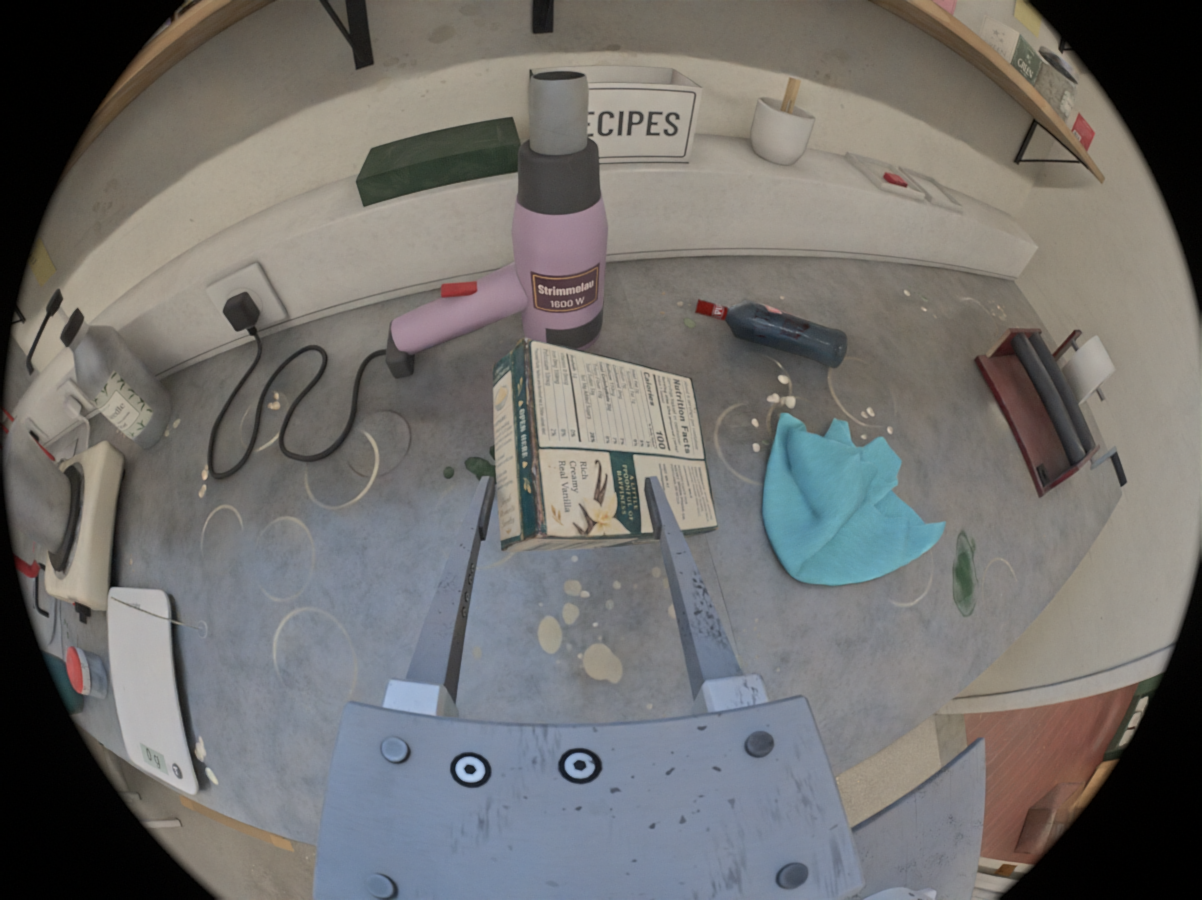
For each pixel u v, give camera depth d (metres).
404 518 0.316
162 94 0.131
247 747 0.196
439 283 0.429
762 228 0.452
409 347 0.356
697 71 0.351
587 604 0.295
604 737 0.072
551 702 0.260
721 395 0.386
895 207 0.431
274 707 0.224
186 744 0.163
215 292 0.308
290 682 0.238
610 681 0.269
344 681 0.248
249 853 0.492
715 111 0.402
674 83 0.343
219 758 0.179
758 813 0.055
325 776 0.204
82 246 0.180
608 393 0.202
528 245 0.290
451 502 0.325
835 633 0.287
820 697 0.262
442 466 0.339
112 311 0.281
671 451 0.219
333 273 0.369
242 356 0.386
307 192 0.355
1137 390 0.318
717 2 0.267
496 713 0.252
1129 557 0.329
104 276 0.251
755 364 0.406
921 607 0.294
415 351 0.364
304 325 0.409
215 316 0.340
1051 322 0.547
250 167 0.293
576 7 0.265
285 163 0.315
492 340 0.403
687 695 0.266
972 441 0.383
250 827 0.570
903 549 0.309
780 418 0.370
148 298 0.284
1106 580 0.393
